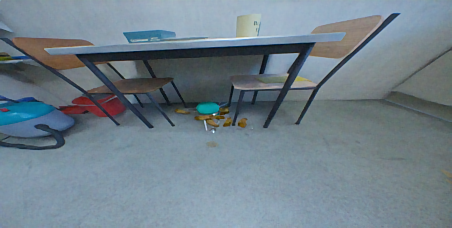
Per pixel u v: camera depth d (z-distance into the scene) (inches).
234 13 28.44
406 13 27.45
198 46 16.33
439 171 22.21
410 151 26.31
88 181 23.56
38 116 31.27
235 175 23.29
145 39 25.38
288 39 15.29
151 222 17.57
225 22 29.92
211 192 20.79
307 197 19.48
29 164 27.85
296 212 17.84
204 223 17.21
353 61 36.84
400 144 28.12
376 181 21.16
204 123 39.34
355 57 35.84
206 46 16.30
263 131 34.46
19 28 32.47
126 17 29.74
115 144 32.46
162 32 24.18
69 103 57.88
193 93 49.90
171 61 38.75
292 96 49.47
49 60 23.49
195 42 15.93
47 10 29.12
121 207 19.42
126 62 39.54
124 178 23.77
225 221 17.30
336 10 27.42
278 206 18.59
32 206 20.12
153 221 17.66
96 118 45.49
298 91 47.21
